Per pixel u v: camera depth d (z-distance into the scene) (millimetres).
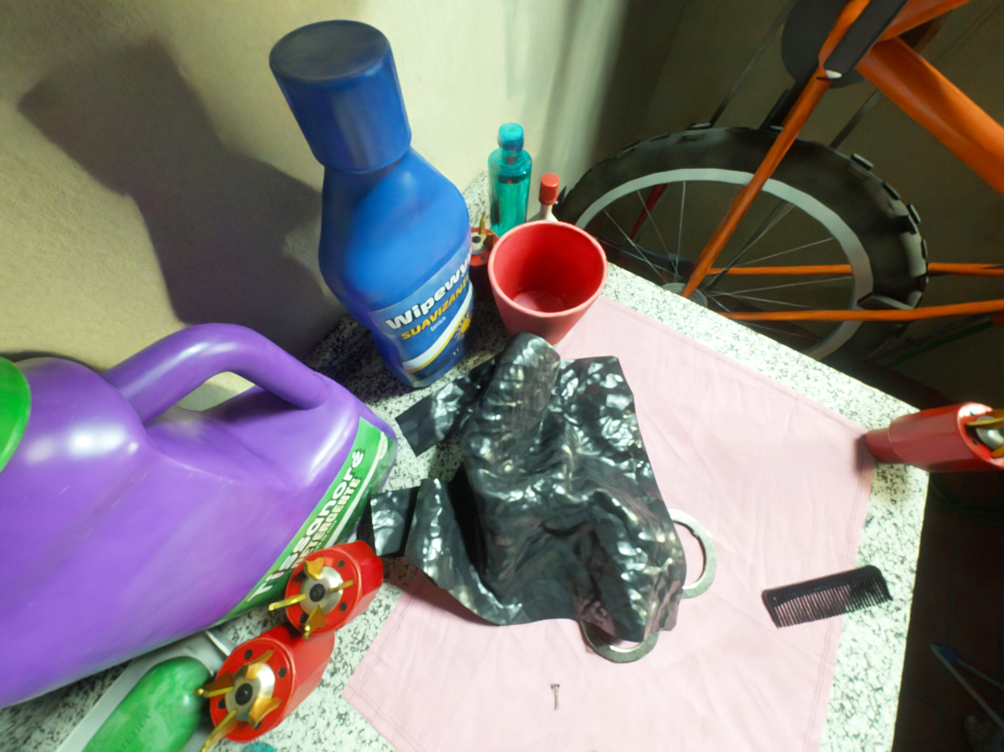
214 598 170
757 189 465
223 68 172
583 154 736
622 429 334
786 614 280
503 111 399
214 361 147
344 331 331
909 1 314
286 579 230
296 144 220
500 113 396
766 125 499
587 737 252
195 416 190
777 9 758
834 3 369
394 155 160
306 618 220
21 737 246
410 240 200
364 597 232
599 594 264
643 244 1433
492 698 260
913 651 992
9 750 243
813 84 377
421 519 267
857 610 281
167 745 224
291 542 208
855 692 263
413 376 324
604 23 507
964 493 1163
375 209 175
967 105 349
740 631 277
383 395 358
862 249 490
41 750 250
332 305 321
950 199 840
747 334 386
